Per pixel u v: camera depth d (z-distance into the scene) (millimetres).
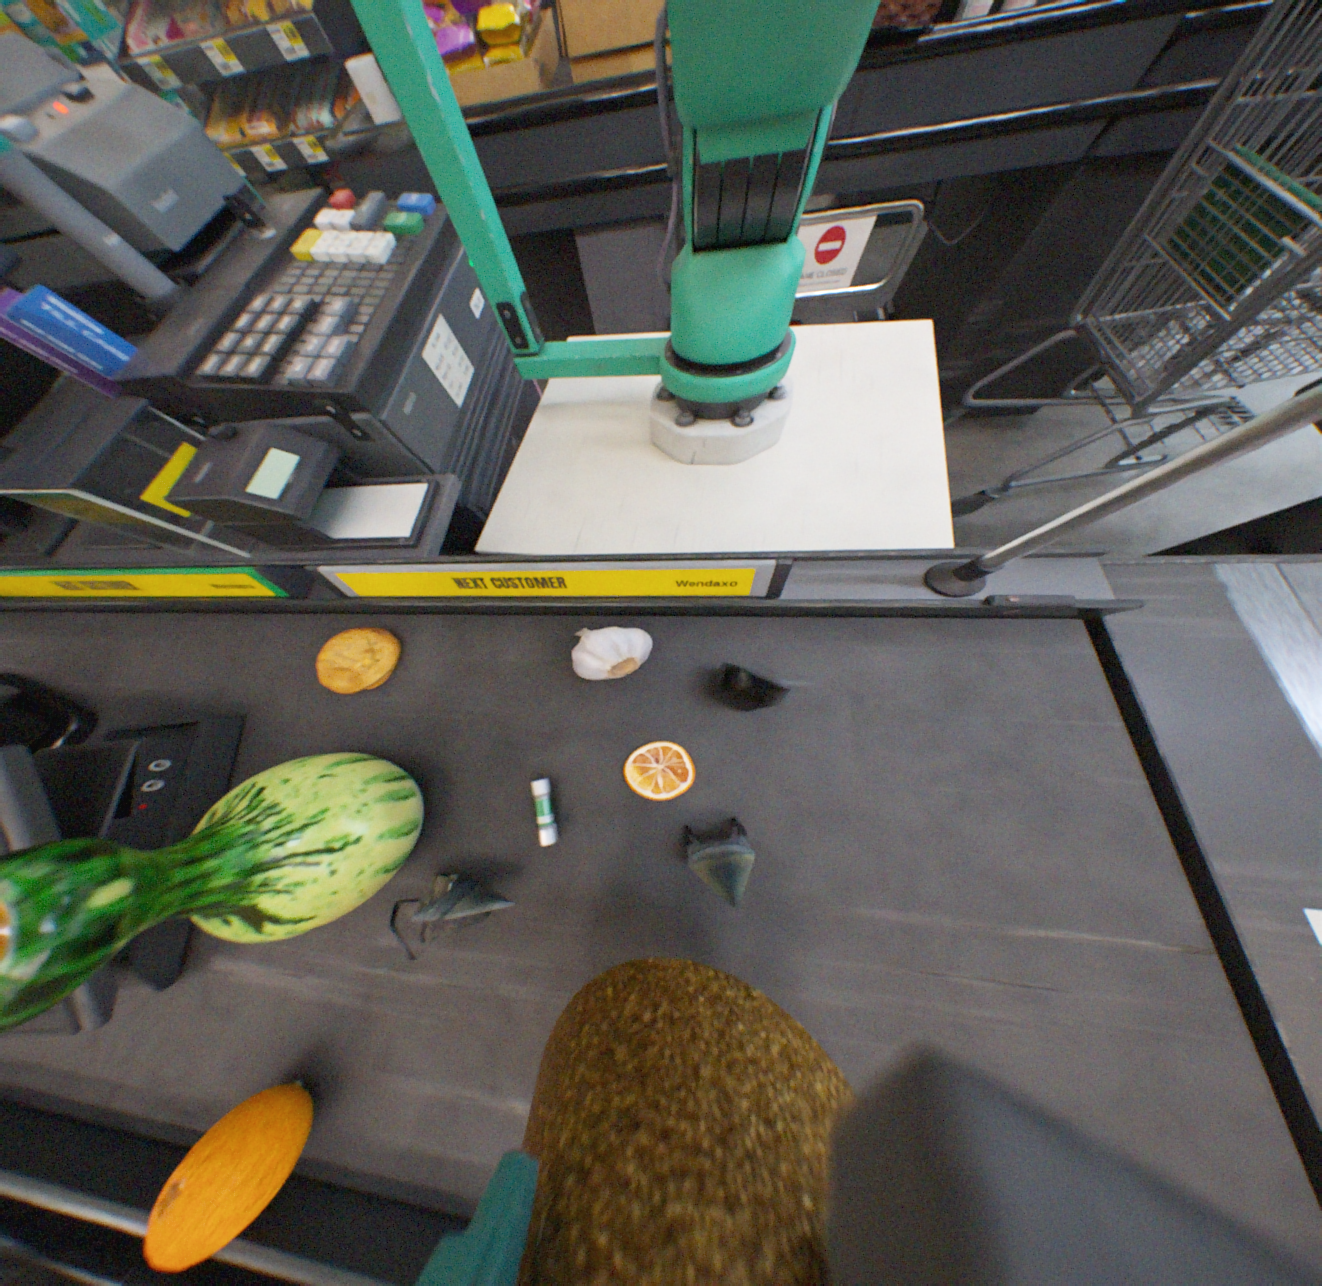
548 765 244
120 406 270
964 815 205
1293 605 225
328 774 197
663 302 1010
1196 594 234
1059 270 880
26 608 353
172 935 223
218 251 348
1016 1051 169
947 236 1092
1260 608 226
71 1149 191
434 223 364
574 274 1317
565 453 437
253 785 192
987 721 221
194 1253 144
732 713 242
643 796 230
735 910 202
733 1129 96
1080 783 204
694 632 266
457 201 260
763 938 196
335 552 341
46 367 471
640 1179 87
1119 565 247
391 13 189
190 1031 213
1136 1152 154
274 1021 209
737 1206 83
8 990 98
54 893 108
